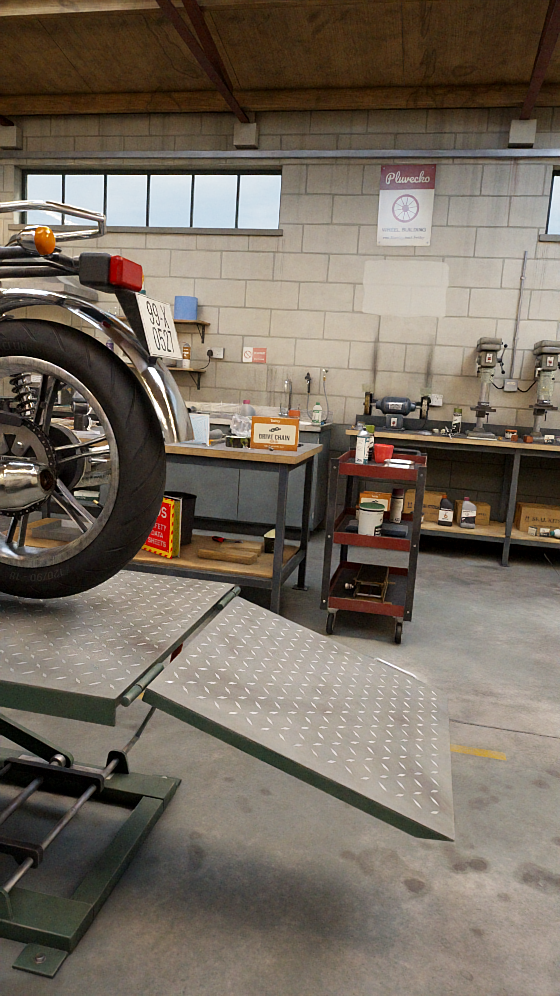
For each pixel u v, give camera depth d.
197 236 5.647
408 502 5.256
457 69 4.664
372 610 3.227
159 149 5.612
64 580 1.537
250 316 5.648
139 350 1.439
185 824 1.823
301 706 1.408
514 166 5.070
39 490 1.326
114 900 1.543
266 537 3.743
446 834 1.180
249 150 5.410
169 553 3.518
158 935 1.454
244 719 1.281
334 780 1.206
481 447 4.822
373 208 5.323
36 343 1.468
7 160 5.905
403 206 5.267
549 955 1.470
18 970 1.347
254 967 1.390
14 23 4.662
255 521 5.267
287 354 5.628
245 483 5.241
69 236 1.606
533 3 4.017
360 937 1.484
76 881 1.593
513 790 2.084
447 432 4.782
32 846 1.548
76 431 3.517
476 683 2.850
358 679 1.632
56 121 5.762
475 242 5.204
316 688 1.508
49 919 1.426
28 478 1.316
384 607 3.213
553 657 3.200
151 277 5.781
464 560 4.998
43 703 1.223
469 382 5.355
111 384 1.449
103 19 4.532
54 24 4.631
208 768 2.094
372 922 1.529
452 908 1.586
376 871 1.692
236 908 1.543
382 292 5.394
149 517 1.506
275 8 4.271
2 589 1.584
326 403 5.617
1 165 5.924
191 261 5.688
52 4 4.339
